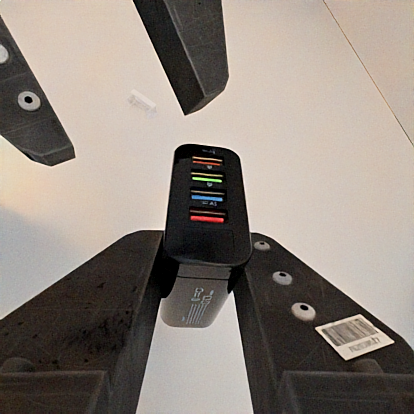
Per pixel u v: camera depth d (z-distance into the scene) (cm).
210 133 41.8
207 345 32.0
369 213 40.2
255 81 46.2
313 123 44.6
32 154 8.5
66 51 44.0
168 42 11.0
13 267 32.5
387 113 47.2
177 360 31.2
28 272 32.5
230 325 33.0
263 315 6.8
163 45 11.5
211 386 30.7
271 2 53.5
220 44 11.0
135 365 6.6
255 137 42.4
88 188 36.8
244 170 40.3
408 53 42.3
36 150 8.3
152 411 29.3
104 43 45.4
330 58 50.1
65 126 39.5
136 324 6.6
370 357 5.7
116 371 5.2
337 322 6.6
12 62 8.0
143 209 36.6
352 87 48.3
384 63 46.5
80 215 35.4
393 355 5.8
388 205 41.0
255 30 50.4
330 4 54.0
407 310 36.0
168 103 42.8
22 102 8.0
